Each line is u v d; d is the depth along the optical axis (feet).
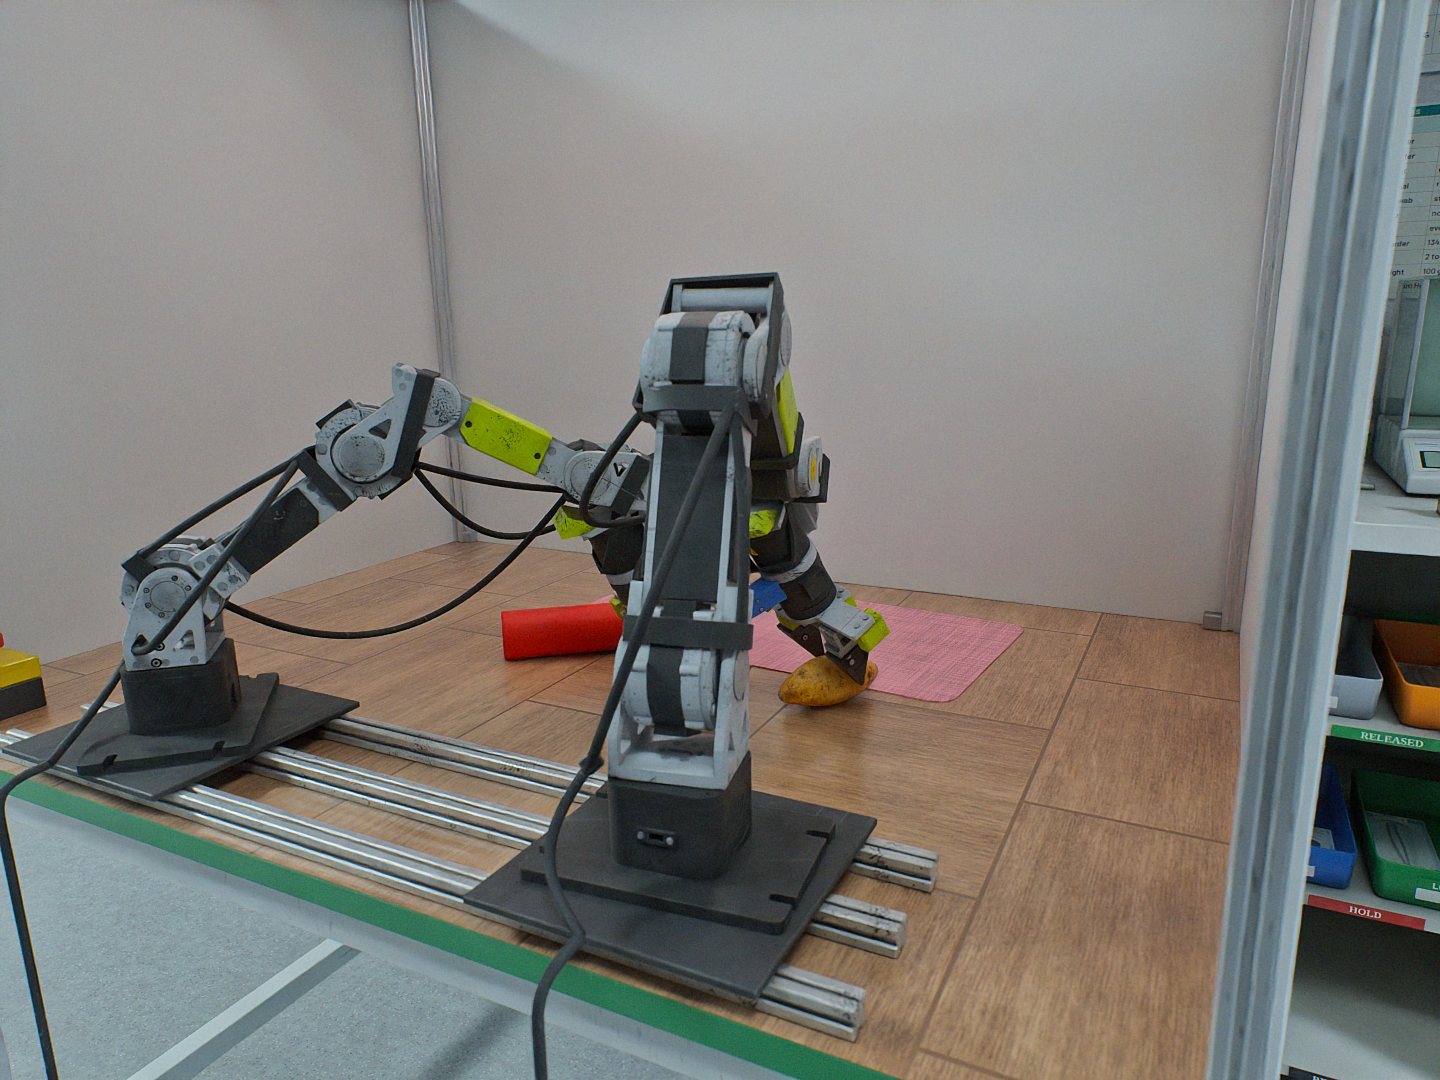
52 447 3.641
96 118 3.675
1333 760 5.656
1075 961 1.916
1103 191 3.743
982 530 4.241
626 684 1.991
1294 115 3.369
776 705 3.179
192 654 2.748
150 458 3.973
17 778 2.514
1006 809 2.497
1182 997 1.813
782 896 1.949
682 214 4.566
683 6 4.345
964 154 3.942
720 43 4.305
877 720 3.050
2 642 3.211
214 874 2.501
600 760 2.034
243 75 4.184
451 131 5.059
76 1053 5.236
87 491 3.766
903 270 4.154
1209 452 3.772
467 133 5.017
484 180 5.032
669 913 1.943
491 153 4.977
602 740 1.950
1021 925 2.029
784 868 2.040
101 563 3.839
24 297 3.513
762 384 2.097
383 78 4.848
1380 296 1.103
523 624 3.578
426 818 2.471
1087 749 2.828
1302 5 3.308
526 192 4.932
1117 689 3.266
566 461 2.929
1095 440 3.950
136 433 3.913
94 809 2.637
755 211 4.399
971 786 2.620
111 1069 5.119
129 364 3.864
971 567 4.300
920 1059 1.673
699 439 2.094
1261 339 3.568
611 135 4.645
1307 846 1.264
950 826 2.419
